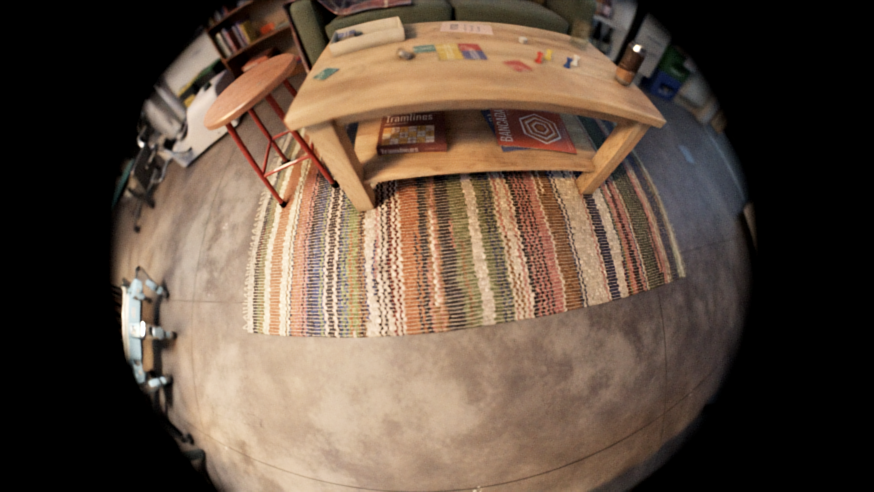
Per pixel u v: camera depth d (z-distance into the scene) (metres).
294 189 0.794
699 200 0.717
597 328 0.581
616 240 0.665
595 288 0.617
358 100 0.332
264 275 0.682
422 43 0.408
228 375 0.562
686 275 0.598
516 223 0.700
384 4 0.596
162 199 0.932
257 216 0.772
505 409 0.527
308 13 0.521
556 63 0.374
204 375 0.553
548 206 0.716
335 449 0.493
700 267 0.600
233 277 0.690
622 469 0.377
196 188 0.892
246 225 0.763
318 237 0.716
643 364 0.517
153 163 0.647
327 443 0.499
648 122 0.343
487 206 0.724
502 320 0.609
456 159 0.627
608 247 0.659
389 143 0.610
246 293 0.667
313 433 0.509
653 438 0.397
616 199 0.719
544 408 0.516
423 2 0.606
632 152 0.807
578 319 0.596
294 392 0.555
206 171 0.930
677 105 1.077
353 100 0.331
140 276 0.470
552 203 0.719
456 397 0.549
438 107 0.409
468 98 0.351
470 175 0.767
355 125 0.890
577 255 0.656
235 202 0.811
